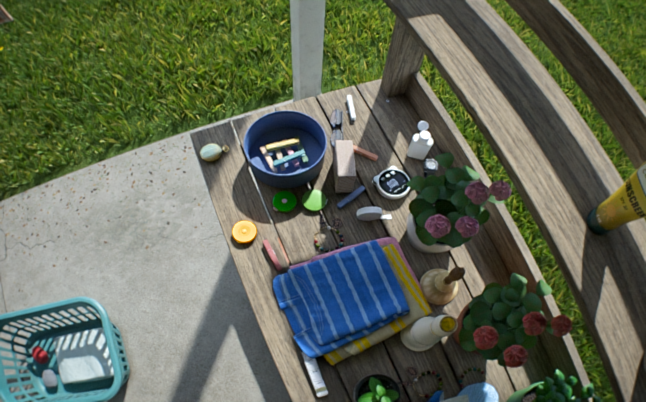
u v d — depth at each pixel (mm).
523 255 838
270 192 980
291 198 964
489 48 613
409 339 840
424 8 643
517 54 611
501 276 912
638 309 457
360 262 882
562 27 506
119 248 1793
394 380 757
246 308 1710
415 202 815
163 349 1634
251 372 1611
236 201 971
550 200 514
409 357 845
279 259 922
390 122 1058
